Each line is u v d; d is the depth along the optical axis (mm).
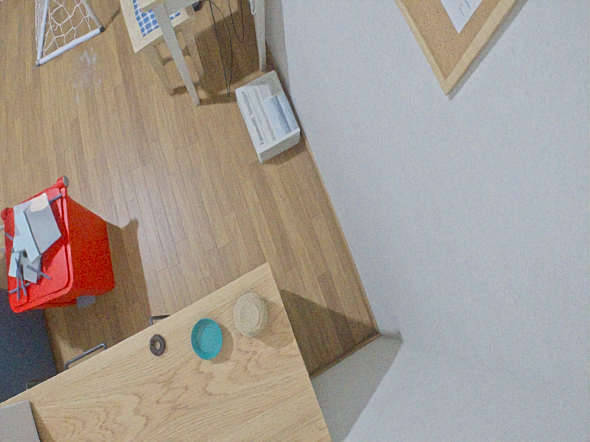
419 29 503
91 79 1770
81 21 1718
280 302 750
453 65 455
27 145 1698
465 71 435
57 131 1710
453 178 570
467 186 533
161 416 699
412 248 848
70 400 700
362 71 791
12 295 1106
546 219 365
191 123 1701
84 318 1510
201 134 1689
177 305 1527
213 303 750
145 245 1582
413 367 885
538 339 432
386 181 881
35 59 1820
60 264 1132
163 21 1126
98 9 1877
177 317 744
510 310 496
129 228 1598
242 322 675
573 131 284
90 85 1762
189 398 709
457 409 552
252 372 721
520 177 397
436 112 555
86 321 1507
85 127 1710
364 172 1021
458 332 715
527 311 449
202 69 1714
